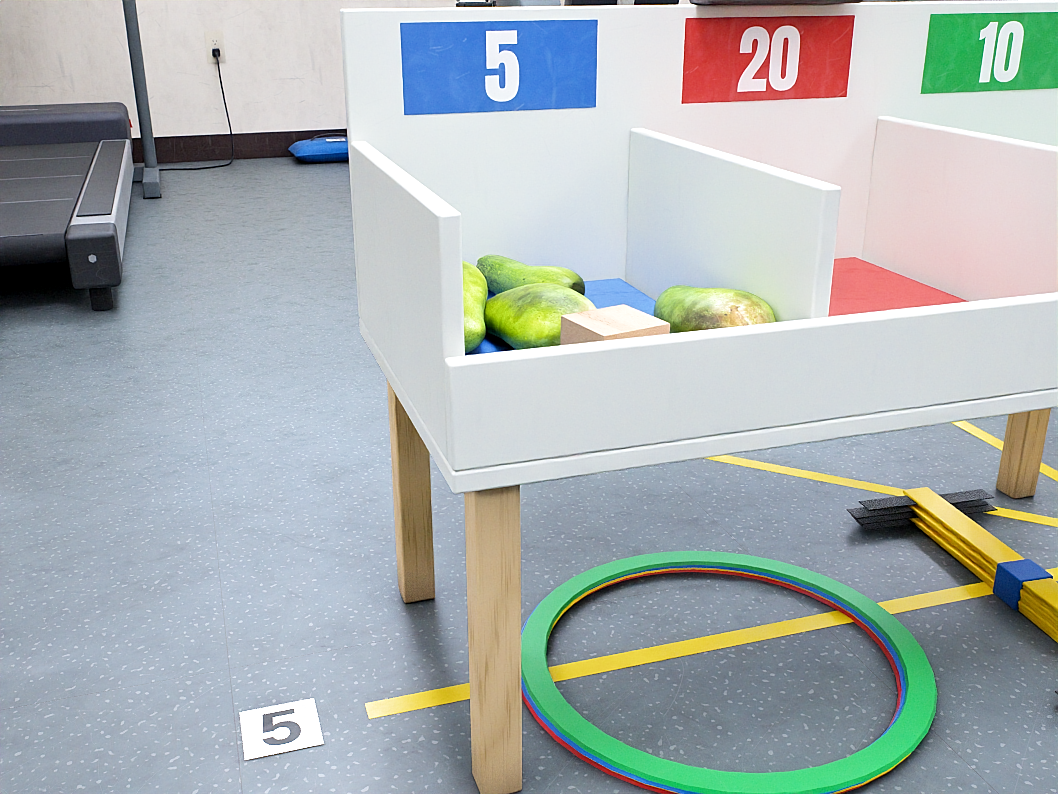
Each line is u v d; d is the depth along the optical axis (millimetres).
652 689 1038
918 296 1086
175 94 4046
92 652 1101
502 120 1069
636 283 1141
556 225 1125
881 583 1218
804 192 813
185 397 1779
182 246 2804
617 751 931
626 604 1180
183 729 986
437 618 1156
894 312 834
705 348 785
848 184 1215
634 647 1104
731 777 900
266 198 3424
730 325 843
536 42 1051
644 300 1078
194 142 4120
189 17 3970
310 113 4219
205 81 4063
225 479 1483
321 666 1076
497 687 861
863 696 1026
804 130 1175
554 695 1005
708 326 855
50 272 2558
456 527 1349
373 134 1035
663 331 803
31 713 1009
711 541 1312
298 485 1464
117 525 1359
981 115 1238
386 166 888
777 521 1359
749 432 824
